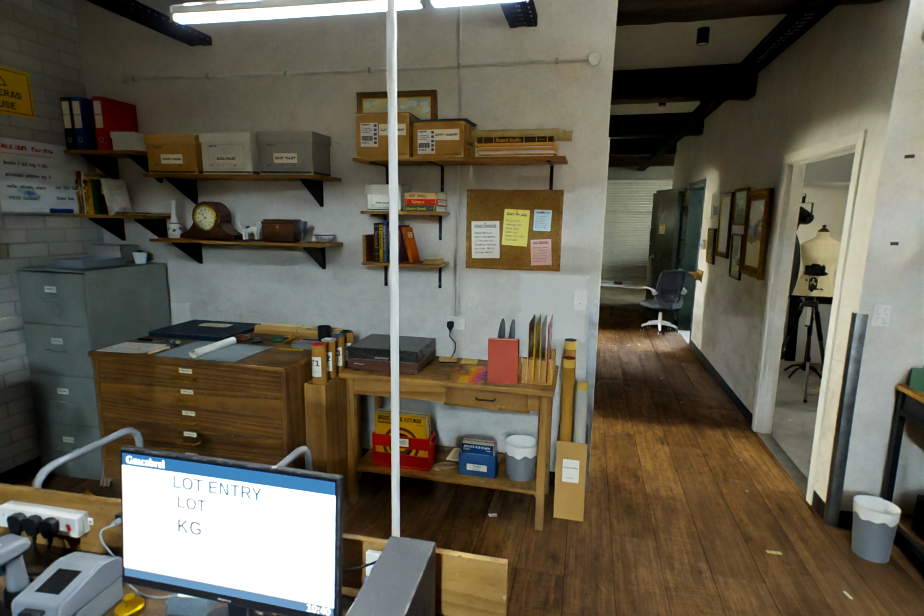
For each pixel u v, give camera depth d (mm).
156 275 3648
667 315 8196
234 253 3616
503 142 2795
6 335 3258
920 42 2567
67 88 3542
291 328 3428
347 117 3271
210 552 1172
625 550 2743
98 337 3253
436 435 3495
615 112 7135
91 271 3184
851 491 2965
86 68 3634
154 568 1214
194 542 1180
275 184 3459
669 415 4602
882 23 2780
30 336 3295
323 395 2895
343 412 3126
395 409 1244
